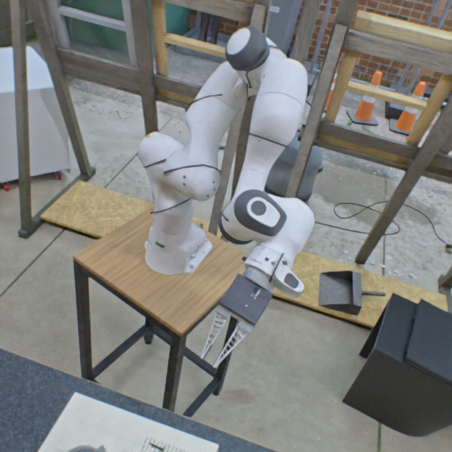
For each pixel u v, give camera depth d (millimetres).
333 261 2625
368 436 1897
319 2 2936
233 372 2029
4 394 872
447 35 1593
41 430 832
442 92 1746
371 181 3527
